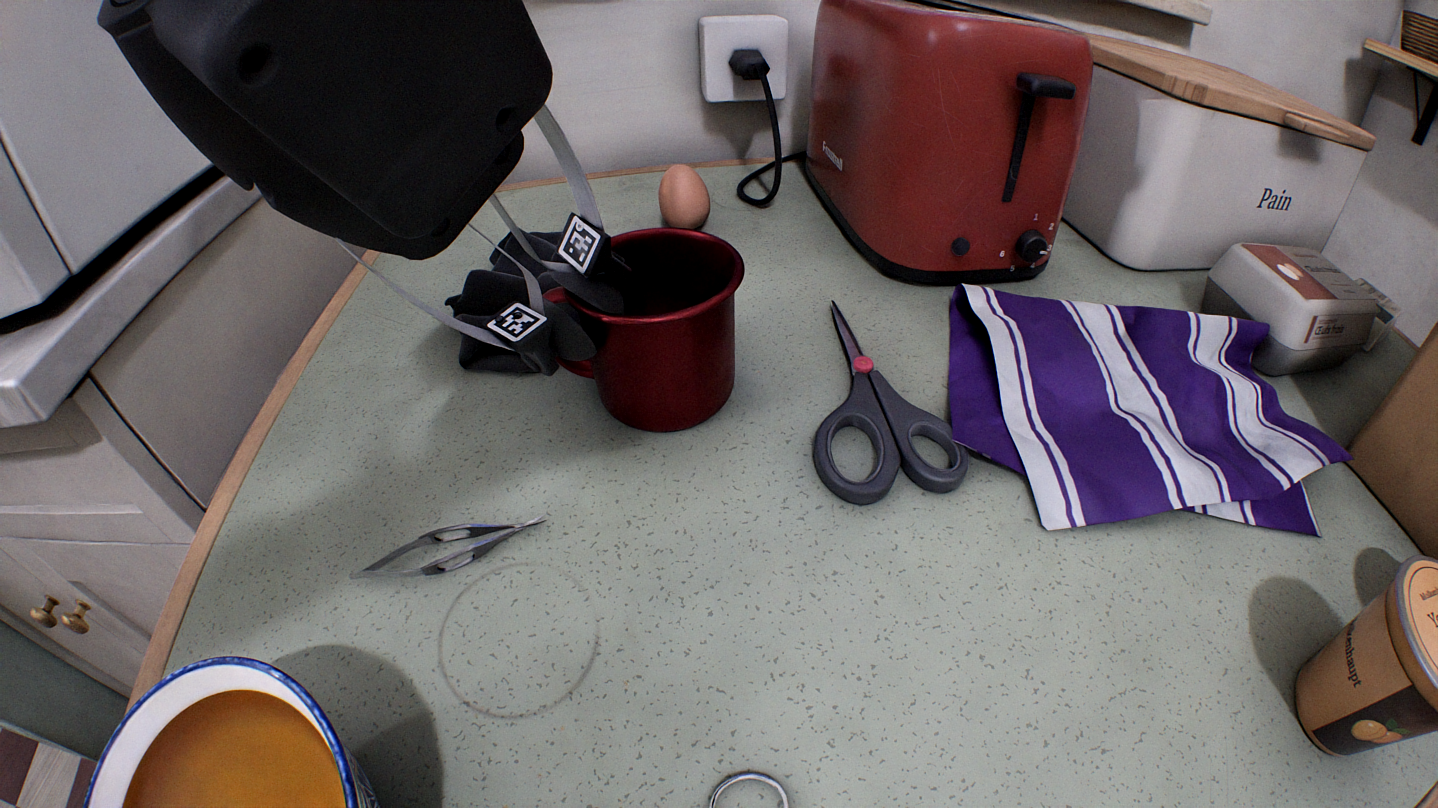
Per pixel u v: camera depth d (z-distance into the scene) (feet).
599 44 1.672
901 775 0.531
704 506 0.838
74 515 0.793
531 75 0.273
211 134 0.216
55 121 0.530
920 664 0.634
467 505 0.841
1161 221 1.229
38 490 0.755
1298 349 0.897
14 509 0.768
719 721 0.595
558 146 0.560
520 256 1.343
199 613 0.648
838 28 1.263
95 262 0.724
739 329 1.171
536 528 0.810
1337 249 2.427
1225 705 0.513
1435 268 1.706
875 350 1.107
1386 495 0.674
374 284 1.399
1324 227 1.297
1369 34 1.615
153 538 0.875
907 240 1.205
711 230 1.520
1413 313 1.900
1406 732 0.299
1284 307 0.903
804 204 1.641
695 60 1.756
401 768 0.528
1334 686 0.412
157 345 0.820
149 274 0.783
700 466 0.898
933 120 1.014
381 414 1.004
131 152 0.737
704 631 0.686
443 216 0.285
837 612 0.698
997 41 0.903
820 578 0.739
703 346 0.848
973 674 0.616
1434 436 0.563
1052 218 1.172
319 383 1.082
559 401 1.021
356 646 0.647
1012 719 0.564
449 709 0.594
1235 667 0.549
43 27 0.453
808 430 0.950
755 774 0.537
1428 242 1.727
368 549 0.771
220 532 0.773
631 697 0.618
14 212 0.474
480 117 0.262
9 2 0.371
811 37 1.742
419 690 0.609
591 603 0.717
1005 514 0.797
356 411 1.011
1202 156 1.094
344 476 0.883
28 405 0.493
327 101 0.180
